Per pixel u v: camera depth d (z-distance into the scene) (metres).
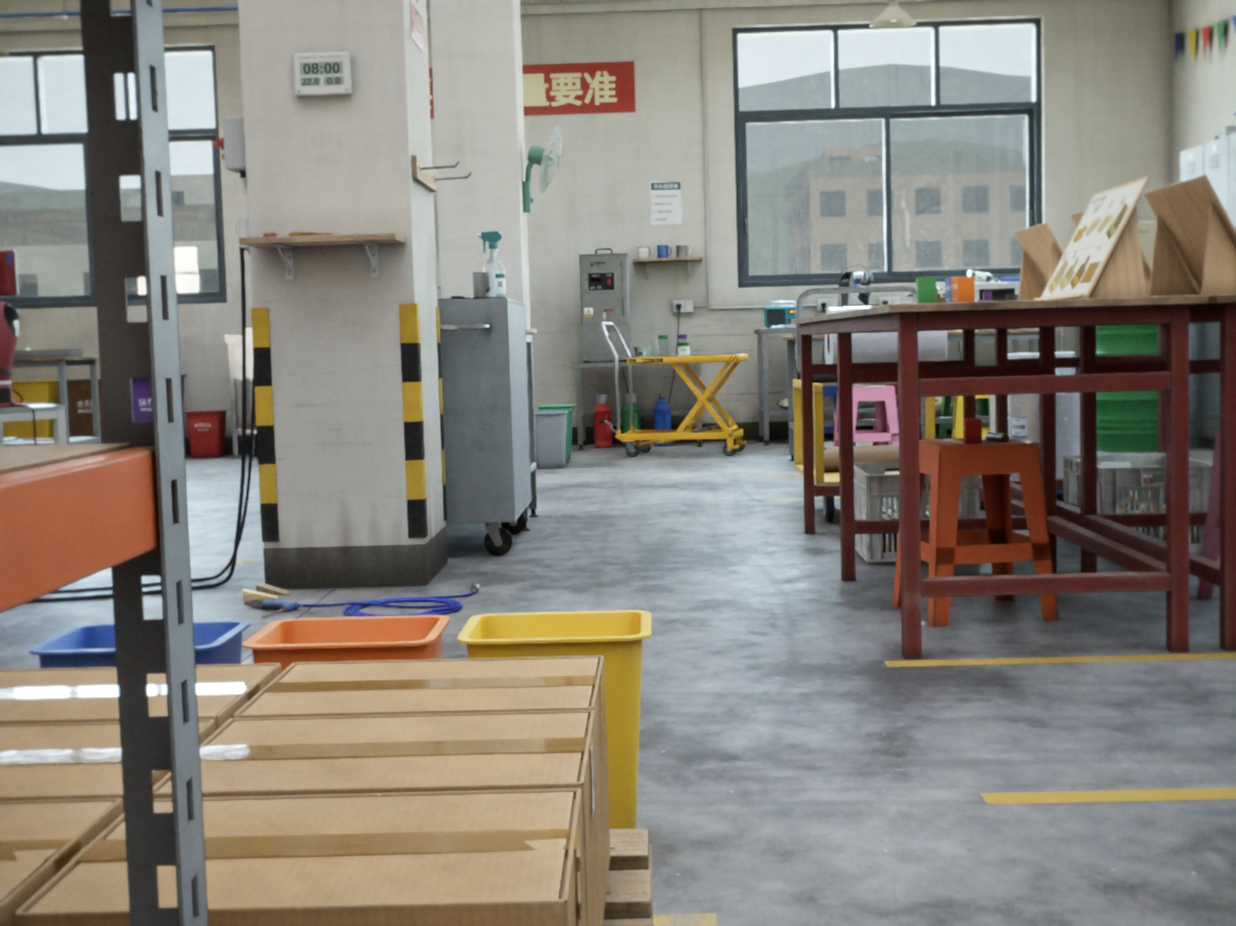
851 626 3.947
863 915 1.978
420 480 4.797
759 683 3.325
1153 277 4.054
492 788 1.271
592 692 1.628
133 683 0.793
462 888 1.034
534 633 2.342
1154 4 11.020
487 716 1.513
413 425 4.784
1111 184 11.125
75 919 1.007
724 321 11.258
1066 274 3.953
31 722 1.548
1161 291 4.056
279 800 1.251
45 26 11.151
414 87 4.862
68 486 0.639
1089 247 3.856
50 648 2.219
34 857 1.121
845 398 4.634
